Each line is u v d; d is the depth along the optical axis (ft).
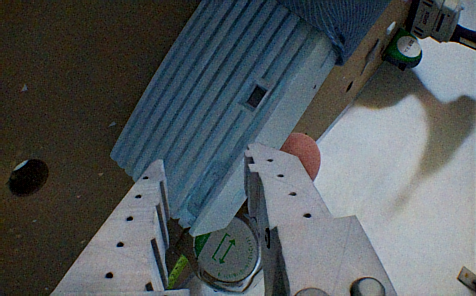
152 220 0.270
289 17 0.446
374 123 1.859
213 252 0.937
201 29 0.494
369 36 1.398
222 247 0.925
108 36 0.409
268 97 0.445
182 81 0.500
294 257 0.187
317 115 1.426
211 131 0.473
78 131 0.463
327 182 1.668
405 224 1.513
